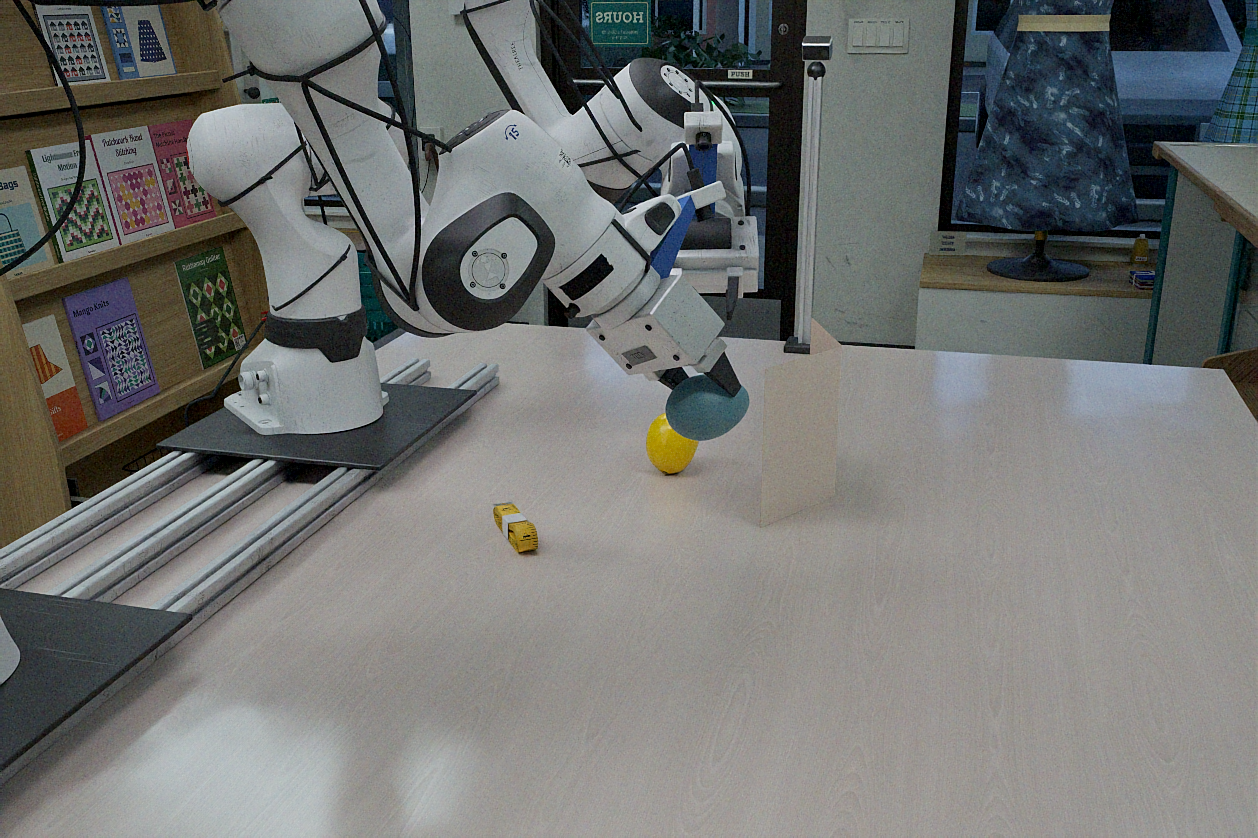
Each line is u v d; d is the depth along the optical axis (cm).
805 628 111.2
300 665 105.5
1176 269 372.0
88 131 274.7
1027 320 398.6
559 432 161.3
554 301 493.7
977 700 99.7
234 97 309.5
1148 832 84.0
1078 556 125.0
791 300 469.2
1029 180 387.2
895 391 177.0
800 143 449.5
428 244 95.4
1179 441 156.8
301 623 112.6
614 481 144.9
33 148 258.4
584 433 160.8
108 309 275.3
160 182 294.6
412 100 731.5
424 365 181.4
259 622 112.8
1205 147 356.0
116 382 276.0
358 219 104.1
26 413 239.5
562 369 188.3
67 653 100.4
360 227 104.8
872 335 460.7
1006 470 147.6
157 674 104.2
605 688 101.7
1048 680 102.5
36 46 261.4
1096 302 391.4
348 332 149.5
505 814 86.2
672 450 144.1
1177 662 105.2
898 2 421.2
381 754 93.1
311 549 127.6
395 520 134.5
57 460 241.5
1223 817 85.4
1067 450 153.9
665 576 121.2
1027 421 164.4
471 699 100.3
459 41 464.0
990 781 89.5
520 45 130.1
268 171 139.9
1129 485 142.9
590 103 129.0
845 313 460.5
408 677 103.6
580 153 129.1
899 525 132.5
